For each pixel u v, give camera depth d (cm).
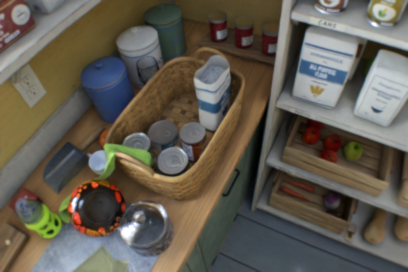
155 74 85.1
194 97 98.2
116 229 68.7
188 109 95.2
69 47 85.8
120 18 101.5
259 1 106.2
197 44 116.5
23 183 83.8
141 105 84.0
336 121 85.1
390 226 140.9
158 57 97.6
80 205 65.0
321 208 151.0
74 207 64.9
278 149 123.3
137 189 79.7
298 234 154.5
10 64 50.7
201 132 76.7
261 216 163.1
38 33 56.0
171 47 106.7
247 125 89.7
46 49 78.4
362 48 82.6
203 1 118.4
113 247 70.0
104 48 99.9
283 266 145.1
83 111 98.3
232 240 156.4
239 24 103.0
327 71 77.6
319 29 72.4
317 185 159.3
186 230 71.6
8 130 75.7
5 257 68.0
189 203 76.0
